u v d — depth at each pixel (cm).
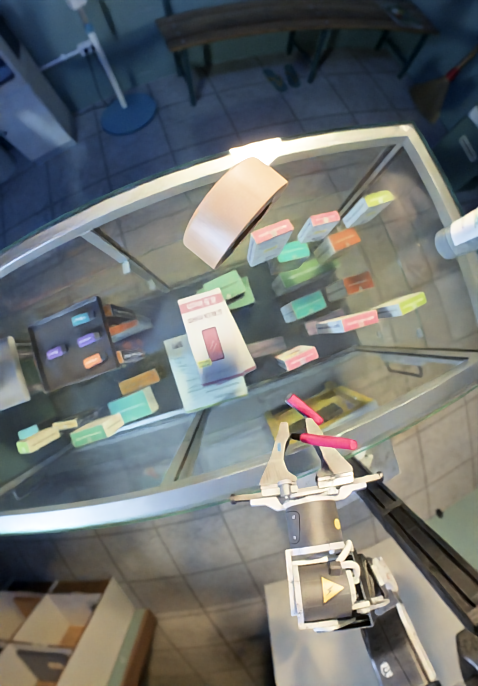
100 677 68.1
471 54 80.8
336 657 64.9
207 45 118.8
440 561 28.6
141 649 92.0
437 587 26.2
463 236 29.0
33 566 120.6
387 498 49.8
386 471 77.6
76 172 131.1
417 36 107.7
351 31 120.7
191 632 118.7
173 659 117.1
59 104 112.8
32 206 130.4
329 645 71.4
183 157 131.0
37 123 101.7
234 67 134.2
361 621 16.9
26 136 105.5
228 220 23.4
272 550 121.9
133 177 130.6
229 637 118.4
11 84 74.4
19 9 60.4
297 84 132.0
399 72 129.8
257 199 22.8
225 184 22.4
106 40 94.9
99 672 69.7
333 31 120.4
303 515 22.4
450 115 123.2
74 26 80.0
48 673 64.5
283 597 106.9
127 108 125.1
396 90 133.7
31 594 106.1
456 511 115.4
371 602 18.5
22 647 68.4
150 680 115.5
